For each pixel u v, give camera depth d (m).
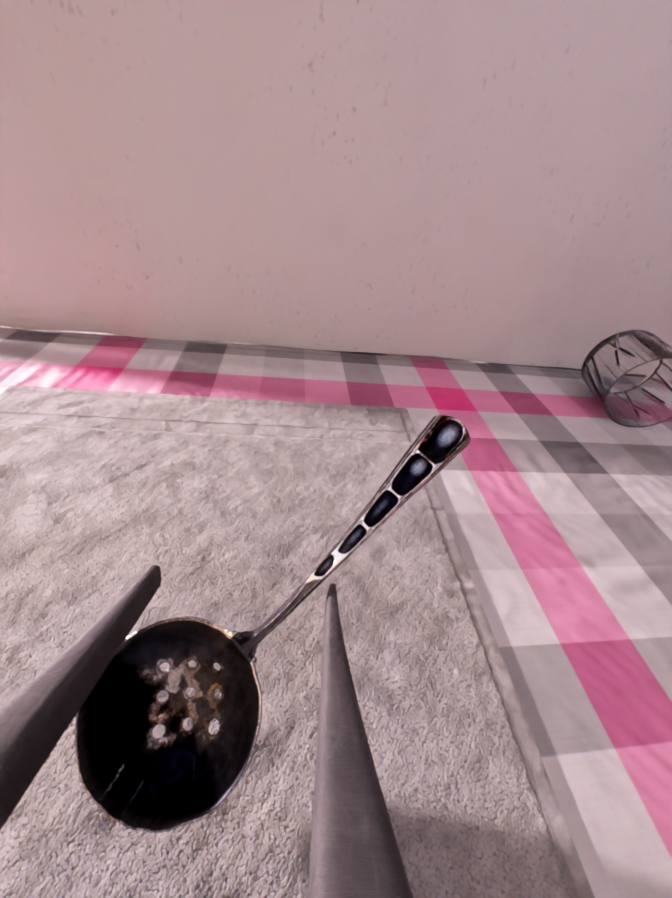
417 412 0.386
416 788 0.152
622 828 0.151
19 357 0.376
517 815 0.149
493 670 0.192
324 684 0.111
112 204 0.350
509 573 0.243
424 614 0.212
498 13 0.288
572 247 0.414
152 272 0.393
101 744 0.132
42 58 0.283
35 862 0.124
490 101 0.325
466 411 0.400
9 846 0.126
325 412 0.361
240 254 0.395
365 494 0.281
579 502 0.307
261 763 0.152
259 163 0.342
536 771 0.161
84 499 0.245
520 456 0.347
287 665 0.182
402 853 0.137
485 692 0.183
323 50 0.294
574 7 0.290
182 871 0.127
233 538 0.236
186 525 0.239
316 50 0.294
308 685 0.176
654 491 0.331
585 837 0.147
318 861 0.074
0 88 0.292
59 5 0.265
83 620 0.186
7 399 0.317
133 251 0.379
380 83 0.309
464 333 0.482
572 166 0.363
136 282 0.399
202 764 0.137
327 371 0.433
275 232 0.382
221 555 0.225
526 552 0.259
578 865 0.139
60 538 0.221
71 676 0.104
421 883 0.131
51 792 0.137
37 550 0.213
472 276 0.433
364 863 0.074
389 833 0.079
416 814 0.145
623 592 0.242
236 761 0.132
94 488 0.253
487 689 0.185
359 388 0.411
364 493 0.281
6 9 0.265
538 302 0.456
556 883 0.135
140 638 0.142
